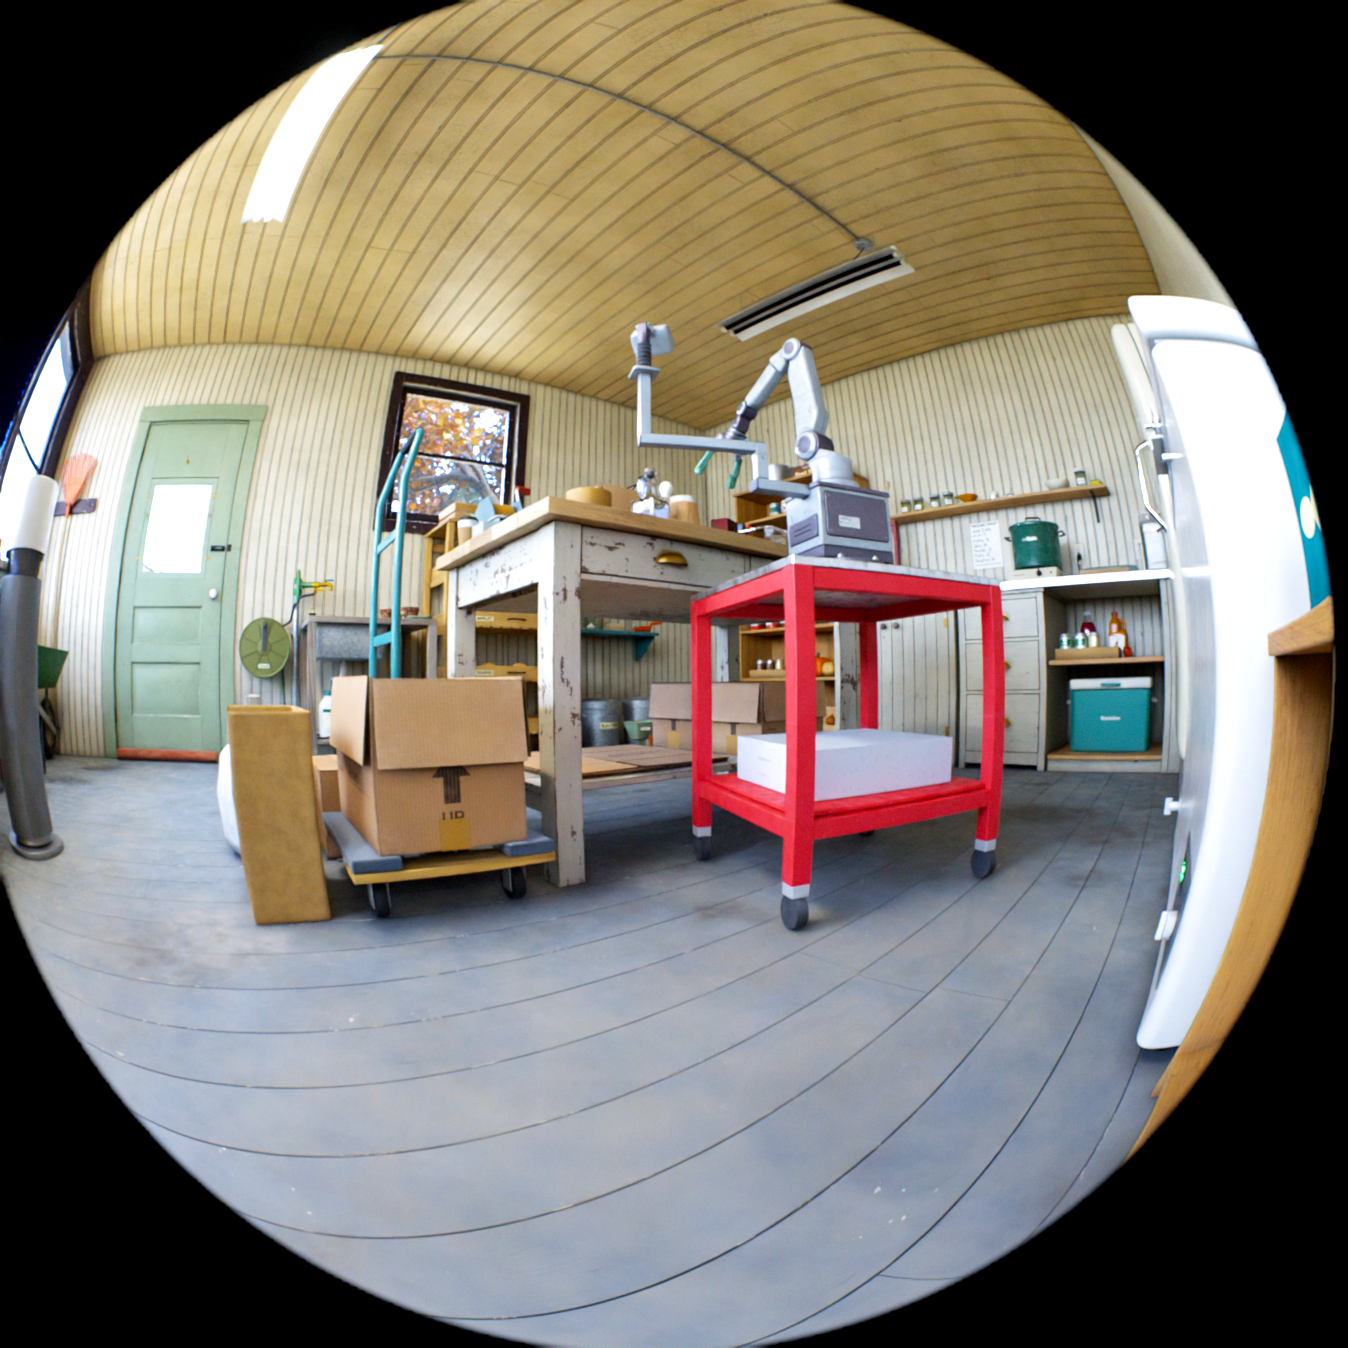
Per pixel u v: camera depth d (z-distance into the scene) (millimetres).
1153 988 376
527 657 4043
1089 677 2621
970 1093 425
